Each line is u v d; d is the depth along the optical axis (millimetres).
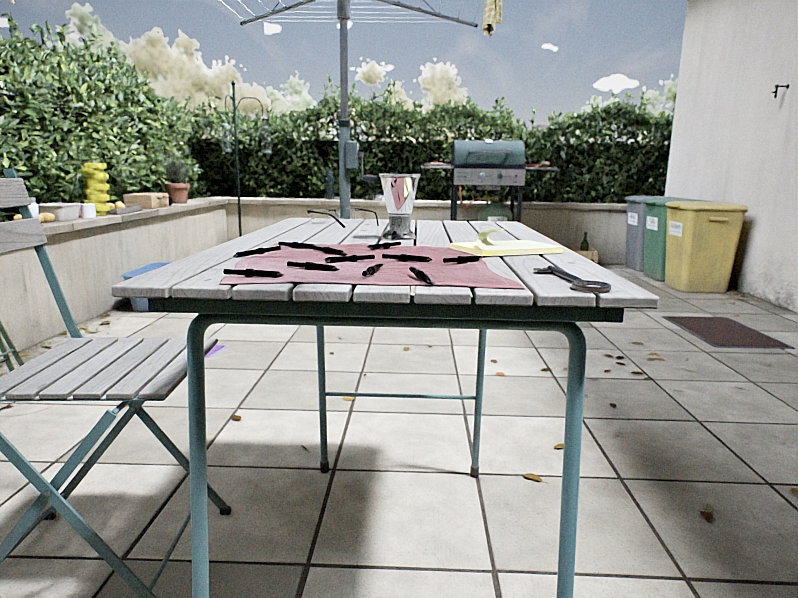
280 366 2525
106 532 1374
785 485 1631
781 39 3868
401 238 1108
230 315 711
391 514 1459
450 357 2679
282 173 5787
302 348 2779
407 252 914
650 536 1388
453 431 1925
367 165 5821
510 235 1186
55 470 1648
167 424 1947
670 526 1430
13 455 1001
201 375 726
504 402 2168
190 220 4631
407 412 2072
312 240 1058
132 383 1050
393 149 5786
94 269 3274
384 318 706
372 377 2410
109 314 3333
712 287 4173
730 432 1952
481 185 4804
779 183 3846
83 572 1240
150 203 3965
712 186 4711
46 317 2862
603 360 2669
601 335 3074
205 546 754
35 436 1850
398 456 1751
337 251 870
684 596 1196
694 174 5021
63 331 2992
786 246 3759
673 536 1391
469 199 5934
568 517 729
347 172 3234
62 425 1930
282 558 1289
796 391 2327
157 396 1010
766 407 2163
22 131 3258
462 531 1394
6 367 2467
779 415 2094
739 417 2070
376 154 5868
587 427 1974
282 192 5992
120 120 4434
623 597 1189
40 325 2818
